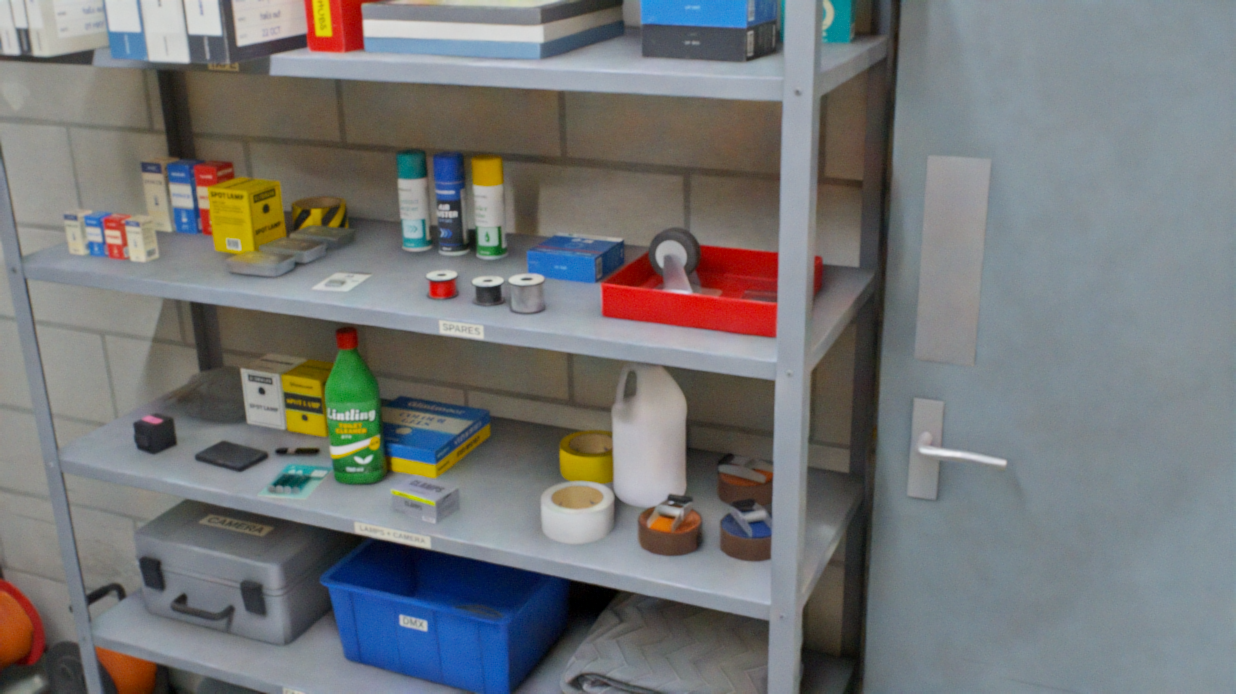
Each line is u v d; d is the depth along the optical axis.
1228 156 1.622
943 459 1.840
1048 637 1.936
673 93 1.590
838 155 2.003
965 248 1.790
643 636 2.126
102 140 2.599
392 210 2.373
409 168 2.121
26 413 2.968
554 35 1.742
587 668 2.052
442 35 1.768
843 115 1.979
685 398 2.255
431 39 1.778
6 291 2.858
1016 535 1.902
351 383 2.090
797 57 1.511
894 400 1.907
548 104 2.175
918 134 1.764
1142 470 1.796
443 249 2.144
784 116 1.541
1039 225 1.741
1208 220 1.656
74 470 2.268
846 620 2.259
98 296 2.748
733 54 1.656
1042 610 1.925
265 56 1.799
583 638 2.353
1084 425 1.807
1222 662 1.843
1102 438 1.804
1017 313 1.792
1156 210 1.676
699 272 2.004
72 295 2.778
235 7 1.729
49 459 2.281
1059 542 1.879
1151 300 1.716
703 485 2.126
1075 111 1.675
